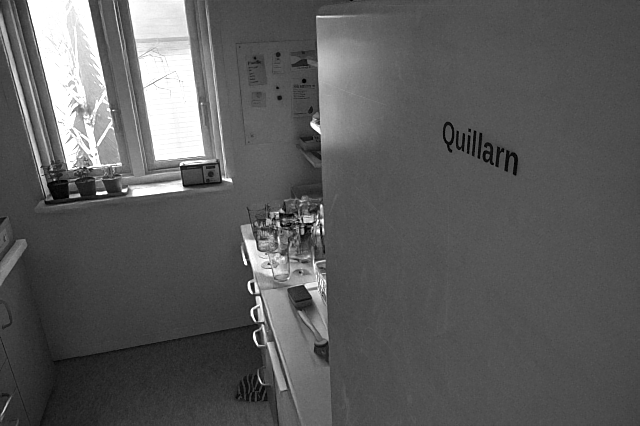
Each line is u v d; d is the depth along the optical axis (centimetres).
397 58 29.7
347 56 38.7
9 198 250.0
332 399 62.5
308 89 269.4
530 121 18.8
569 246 17.6
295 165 284.5
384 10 30.9
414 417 35.0
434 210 27.6
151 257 281.2
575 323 17.9
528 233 19.8
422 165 28.3
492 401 24.3
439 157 26.2
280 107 269.0
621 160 15.0
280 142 277.2
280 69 261.5
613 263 15.8
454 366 27.8
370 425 46.6
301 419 121.1
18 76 237.8
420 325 31.7
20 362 216.8
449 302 27.3
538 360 20.3
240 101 263.3
